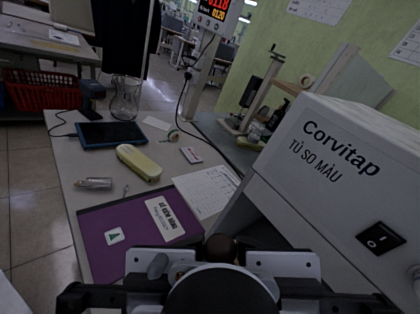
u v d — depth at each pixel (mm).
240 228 597
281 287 100
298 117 243
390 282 199
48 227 1150
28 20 1717
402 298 194
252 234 642
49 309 893
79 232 471
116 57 2124
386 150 185
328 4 1720
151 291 103
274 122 1492
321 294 99
